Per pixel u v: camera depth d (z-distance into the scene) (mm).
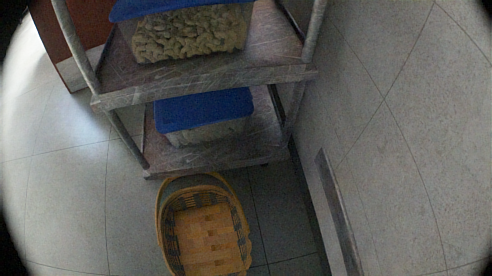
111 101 406
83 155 923
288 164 965
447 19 186
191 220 818
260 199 885
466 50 172
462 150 208
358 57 415
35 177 826
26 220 697
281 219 848
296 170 930
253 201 880
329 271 678
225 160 738
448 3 173
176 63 453
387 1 287
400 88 317
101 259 700
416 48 261
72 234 727
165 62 454
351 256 509
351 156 508
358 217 496
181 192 754
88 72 357
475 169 185
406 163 327
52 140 948
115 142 971
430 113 261
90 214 788
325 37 527
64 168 877
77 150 933
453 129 221
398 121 336
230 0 346
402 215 340
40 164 868
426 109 268
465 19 156
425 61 250
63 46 841
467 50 171
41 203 765
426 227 277
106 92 387
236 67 451
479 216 172
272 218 849
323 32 531
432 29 218
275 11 576
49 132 971
